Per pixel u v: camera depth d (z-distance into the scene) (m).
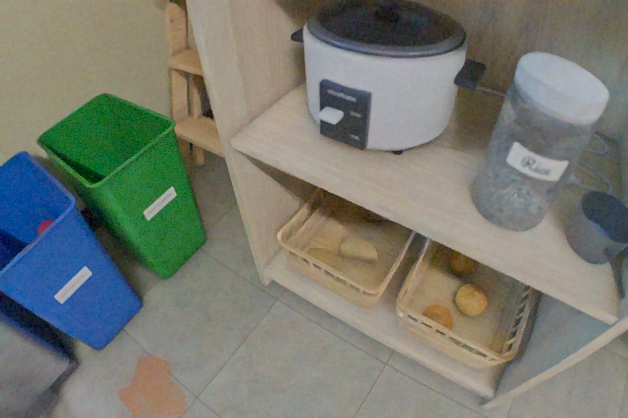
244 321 0.837
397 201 0.440
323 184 0.479
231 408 0.700
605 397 0.608
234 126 0.541
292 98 0.608
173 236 0.859
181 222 0.863
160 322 0.841
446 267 0.802
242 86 0.515
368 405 0.689
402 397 0.693
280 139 0.534
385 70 0.377
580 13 0.419
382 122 0.432
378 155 0.498
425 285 0.777
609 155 0.478
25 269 0.524
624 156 0.455
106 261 0.697
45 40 0.681
